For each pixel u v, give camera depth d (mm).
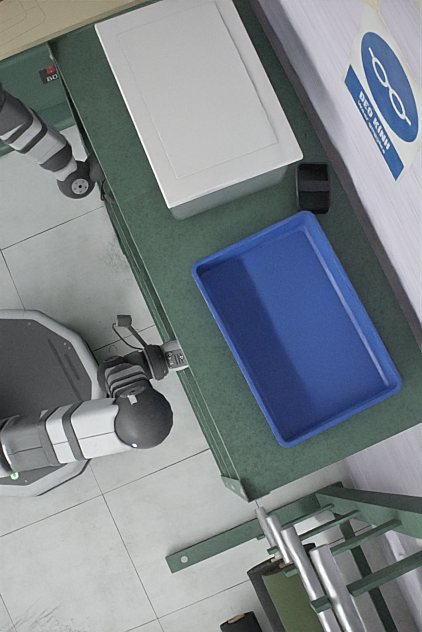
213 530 2718
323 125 1457
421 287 1326
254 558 2706
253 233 1427
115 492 2733
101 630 2670
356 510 1974
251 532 2668
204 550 2660
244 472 1372
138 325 2810
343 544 1559
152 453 2752
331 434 1381
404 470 1956
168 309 1408
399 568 1133
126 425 1342
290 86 1465
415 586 2407
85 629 2670
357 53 1157
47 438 1385
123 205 1433
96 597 2685
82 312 2815
